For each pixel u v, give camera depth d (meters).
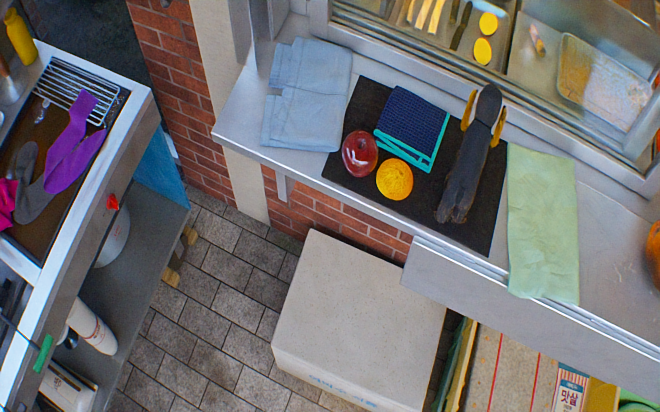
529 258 0.971
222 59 1.323
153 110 1.320
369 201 1.019
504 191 1.031
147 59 1.484
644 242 0.988
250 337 1.846
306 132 1.065
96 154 1.196
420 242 1.004
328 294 1.635
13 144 1.226
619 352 0.950
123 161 1.245
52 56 1.323
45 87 1.299
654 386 0.988
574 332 0.977
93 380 1.543
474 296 1.059
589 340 0.973
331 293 1.636
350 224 1.700
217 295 1.904
